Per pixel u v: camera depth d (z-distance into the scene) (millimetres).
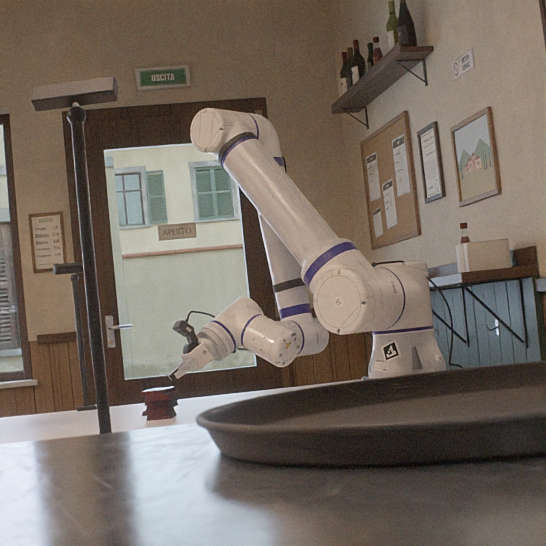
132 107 6187
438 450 476
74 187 6097
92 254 1529
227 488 476
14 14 6115
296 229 2654
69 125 6116
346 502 409
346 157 6386
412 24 4806
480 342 4415
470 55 4290
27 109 6092
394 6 5001
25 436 2528
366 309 2503
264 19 6373
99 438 777
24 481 566
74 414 3147
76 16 6178
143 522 409
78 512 447
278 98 6354
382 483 446
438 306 4897
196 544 357
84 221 1528
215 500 446
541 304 3846
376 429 479
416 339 2679
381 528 352
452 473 452
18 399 5973
